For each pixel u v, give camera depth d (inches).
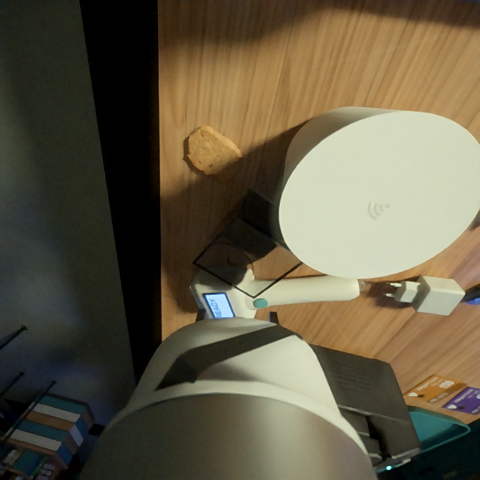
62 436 121.31
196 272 13.97
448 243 5.41
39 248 70.97
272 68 8.14
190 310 15.97
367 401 12.73
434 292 10.62
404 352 14.58
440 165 4.62
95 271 72.22
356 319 13.79
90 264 70.89
